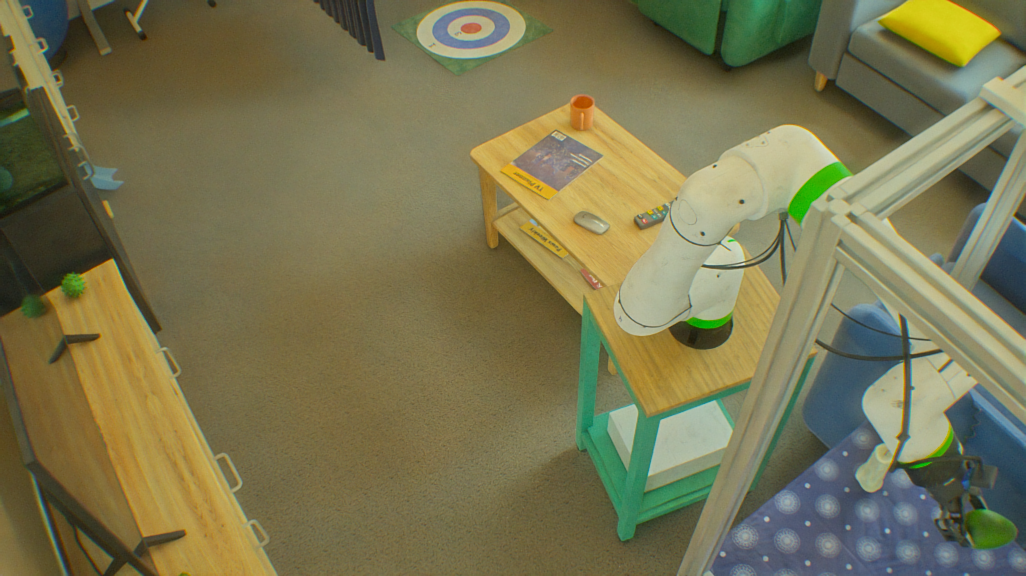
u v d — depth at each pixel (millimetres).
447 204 3159
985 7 3110
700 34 3503
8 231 2099
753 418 1003
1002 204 1135
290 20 4109
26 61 2928
